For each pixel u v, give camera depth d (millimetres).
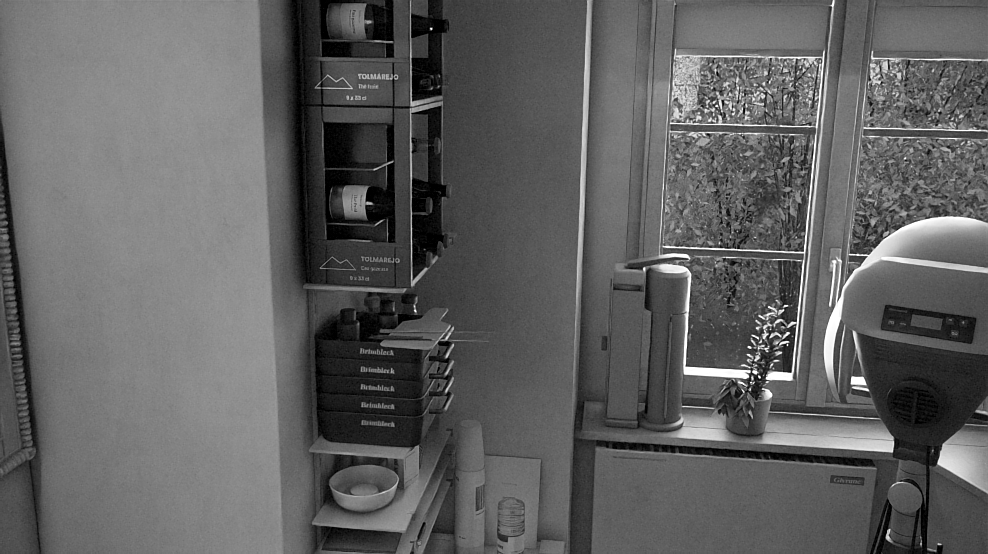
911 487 1922
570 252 2172
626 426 2476
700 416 2567
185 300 1572
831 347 2147
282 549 1662
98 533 1709
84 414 1653
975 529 2198
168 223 1542
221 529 1670
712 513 2441
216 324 1574
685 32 2405
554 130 2109
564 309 2207
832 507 2390
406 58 1557
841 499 2381
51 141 1537
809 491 2388
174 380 1611
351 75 1580
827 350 2190
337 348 1713
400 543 1840
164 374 1611
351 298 2022
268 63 1484
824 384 2535
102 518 1700
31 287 1607
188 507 1669
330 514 1809
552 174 2134
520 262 2194
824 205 2435
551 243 2173
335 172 1726
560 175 2132
